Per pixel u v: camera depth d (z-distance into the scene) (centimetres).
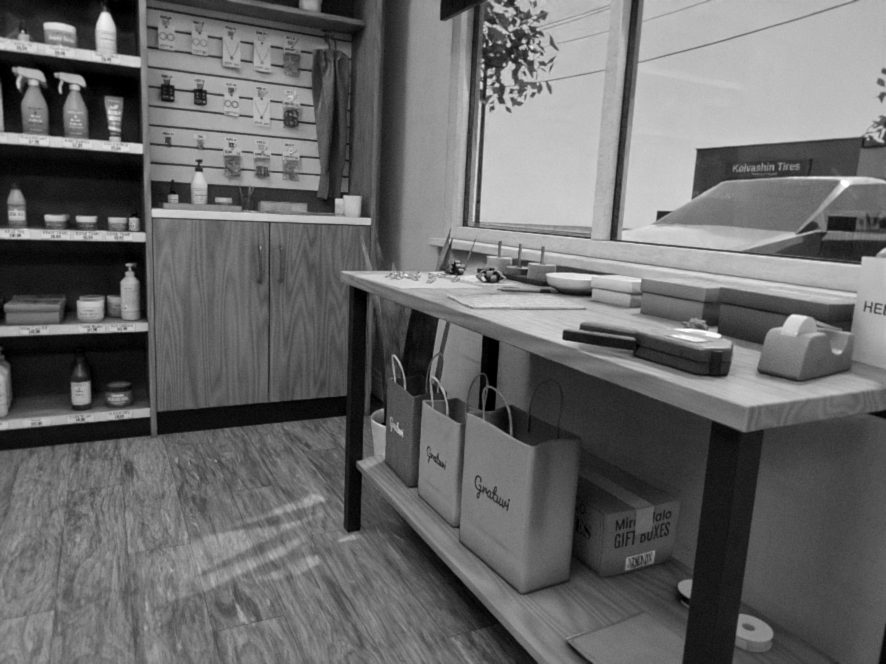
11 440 242.1
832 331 88.9
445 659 141.7
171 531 189.6
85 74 257.6
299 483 226.4
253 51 281.9
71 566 169.4
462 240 255.8
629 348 89.3
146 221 247.2
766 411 70.2
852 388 78.6
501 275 173.4
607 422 181.4
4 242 255.1
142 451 247.4
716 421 72.3
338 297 286.8
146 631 145.7
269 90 288.7
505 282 176.4
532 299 141.5
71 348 271.9
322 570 173.5
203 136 279.6
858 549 121.4
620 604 126.7
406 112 292.3
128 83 264.8
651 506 137.9
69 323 245.0
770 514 137.4
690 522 156.6
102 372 278.7
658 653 110.1
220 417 275.4
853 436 121.5
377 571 174.4
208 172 283.2
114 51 237.6
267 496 215.2
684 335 87.2
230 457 246.1
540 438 140.3
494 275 172.1
